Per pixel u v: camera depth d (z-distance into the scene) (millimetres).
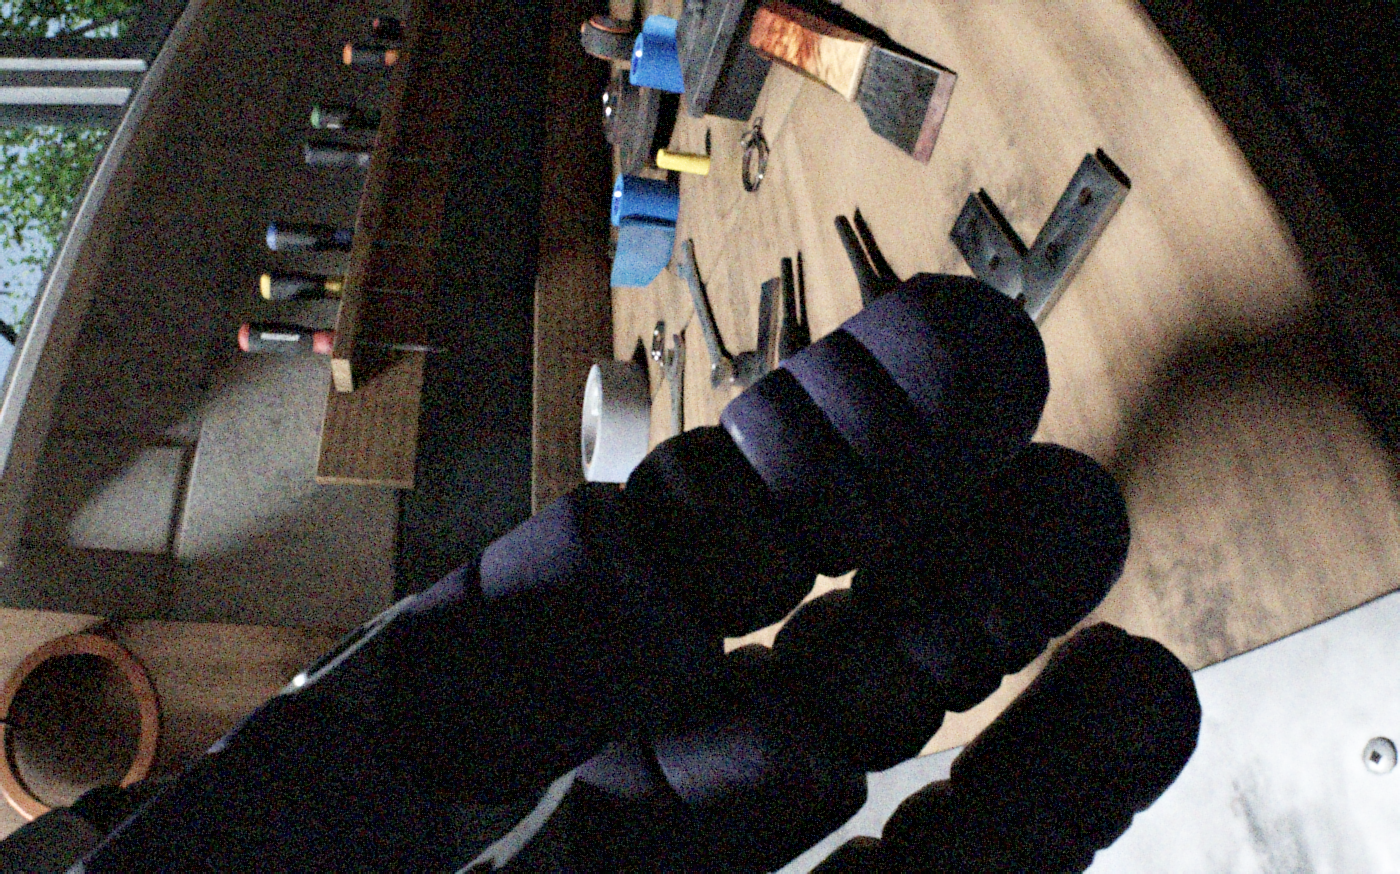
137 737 572
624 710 50
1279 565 152
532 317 928
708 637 52
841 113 374
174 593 658
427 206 931
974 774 61
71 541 640
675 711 62
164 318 777
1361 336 141
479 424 842
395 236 896
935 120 291
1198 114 174
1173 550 182
